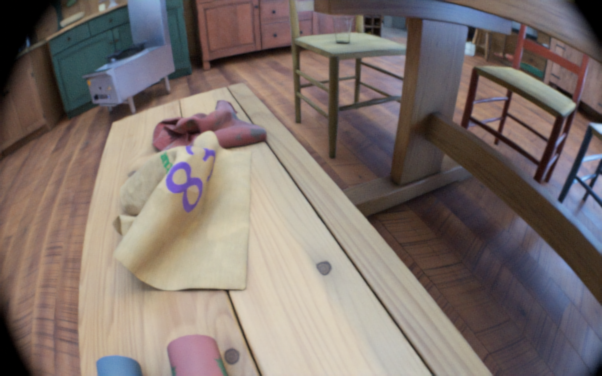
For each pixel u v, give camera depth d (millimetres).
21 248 877
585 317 624
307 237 358
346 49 1063
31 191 1216
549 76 2299
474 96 1099
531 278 790
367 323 273
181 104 696
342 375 233
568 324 628
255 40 2504
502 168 678
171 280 305
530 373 549
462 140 788
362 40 1228
